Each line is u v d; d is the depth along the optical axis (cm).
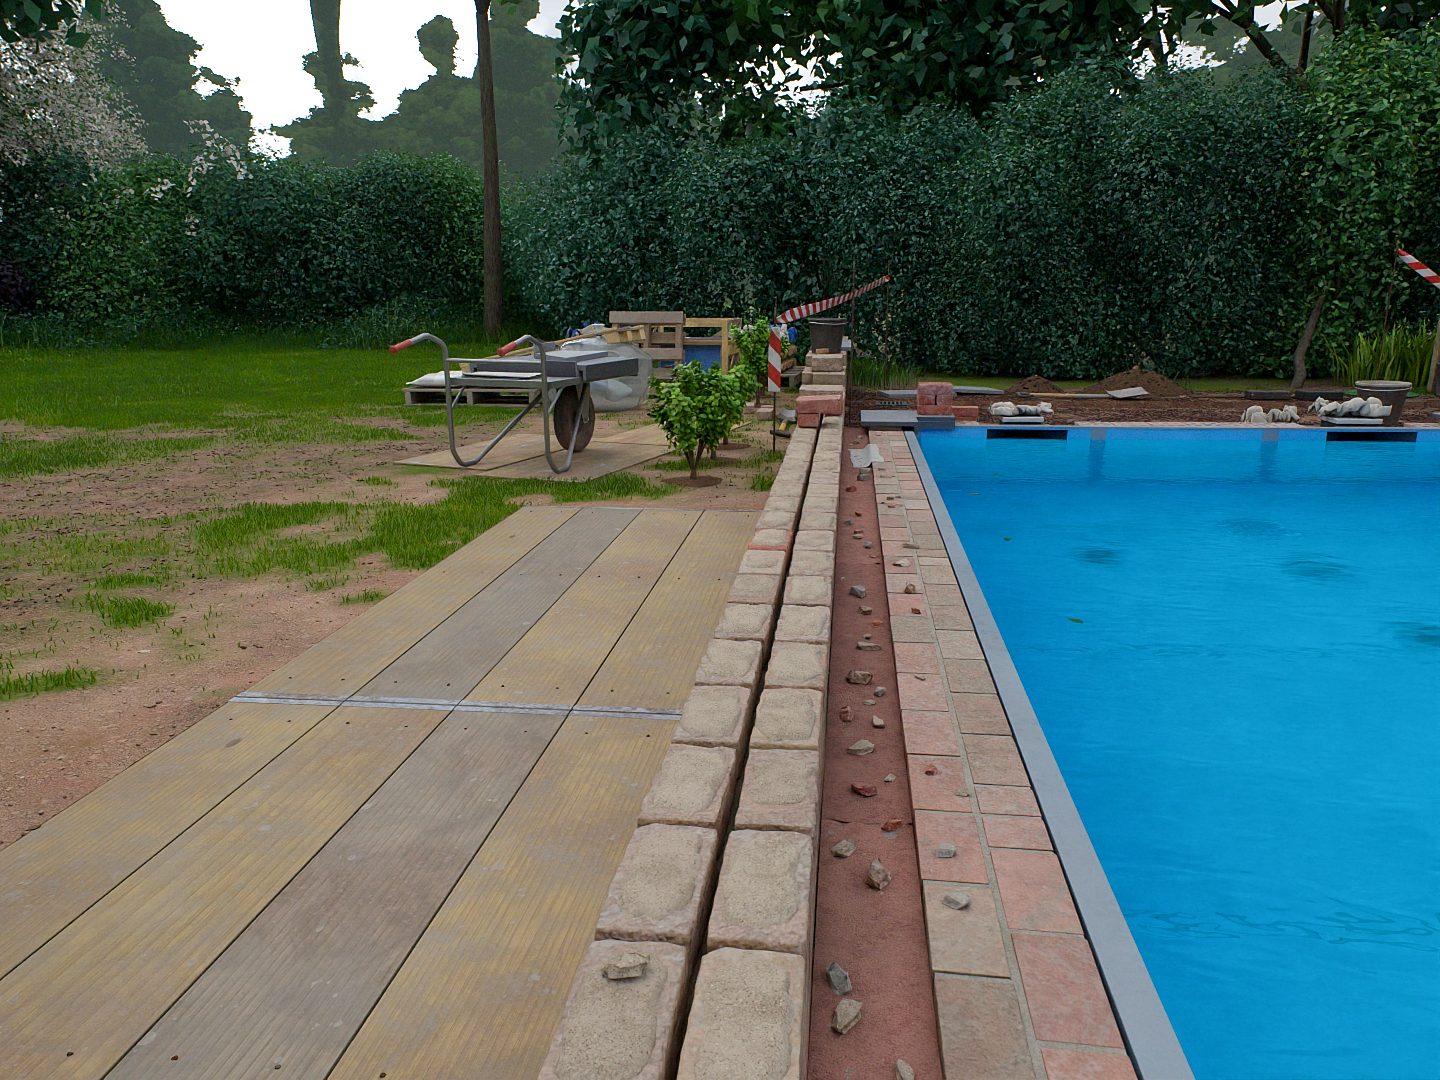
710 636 277.8
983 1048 120.9
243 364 1233.7
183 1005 136.9
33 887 164.3
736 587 231.4
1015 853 161.6
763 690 173.1
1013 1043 121.7
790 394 911.9
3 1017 135.6
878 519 395.6
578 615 296.1
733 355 907.7
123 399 846.2
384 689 242.3
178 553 368.8
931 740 201.6
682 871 117.2
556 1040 92.8
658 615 295.9
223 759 207.2
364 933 151.1
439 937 149.8
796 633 200.2
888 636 270.0
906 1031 127.7
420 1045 128.8
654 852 121.1
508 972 142.1
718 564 350.4
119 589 325.2
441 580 332.5
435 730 219.6
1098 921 144.5
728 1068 88.1
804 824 129.7
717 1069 87.9
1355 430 632.2
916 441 593.1
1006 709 216.2
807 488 382.5
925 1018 129.5
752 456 576.2
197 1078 124.4
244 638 279.0
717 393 480.7
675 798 134.5
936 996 129.6
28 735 219.8
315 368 1184.1
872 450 559.5
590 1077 87.9
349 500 460.3
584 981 99.3
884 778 192.8
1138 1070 118.4
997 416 749.4
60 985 141.4
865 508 429.5
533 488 476.3
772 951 105.0
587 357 563.1
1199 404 832.0
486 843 174.7
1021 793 180.8
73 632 284.9
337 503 443.3
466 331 1667.7
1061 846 163.5
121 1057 128.4
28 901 160.6
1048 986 131.5
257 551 369.7
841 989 134.3
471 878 164.5
